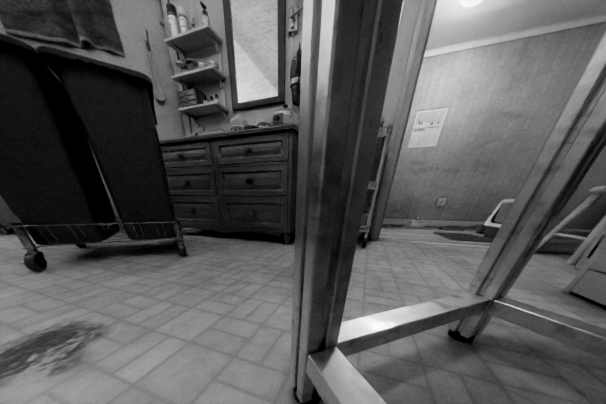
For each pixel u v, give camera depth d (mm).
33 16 1057
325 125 112
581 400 271
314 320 182
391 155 1216
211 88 1425
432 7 927
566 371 319
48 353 338
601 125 215
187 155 1243
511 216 290
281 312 478
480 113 1938
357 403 152
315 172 128
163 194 859
